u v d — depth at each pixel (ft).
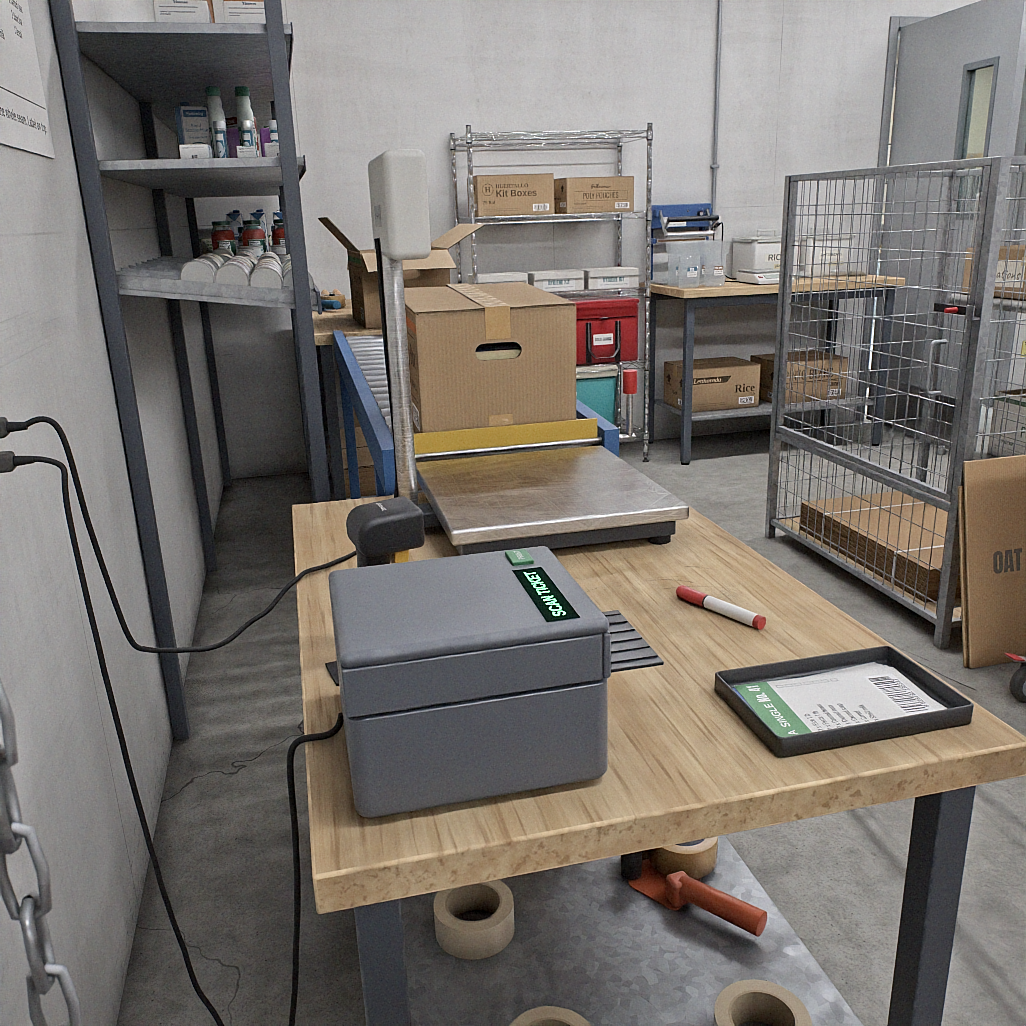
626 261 15.712
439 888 2.502
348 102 13.946
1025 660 7.516
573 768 2.689
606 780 2.761
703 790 2.698
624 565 4.425
